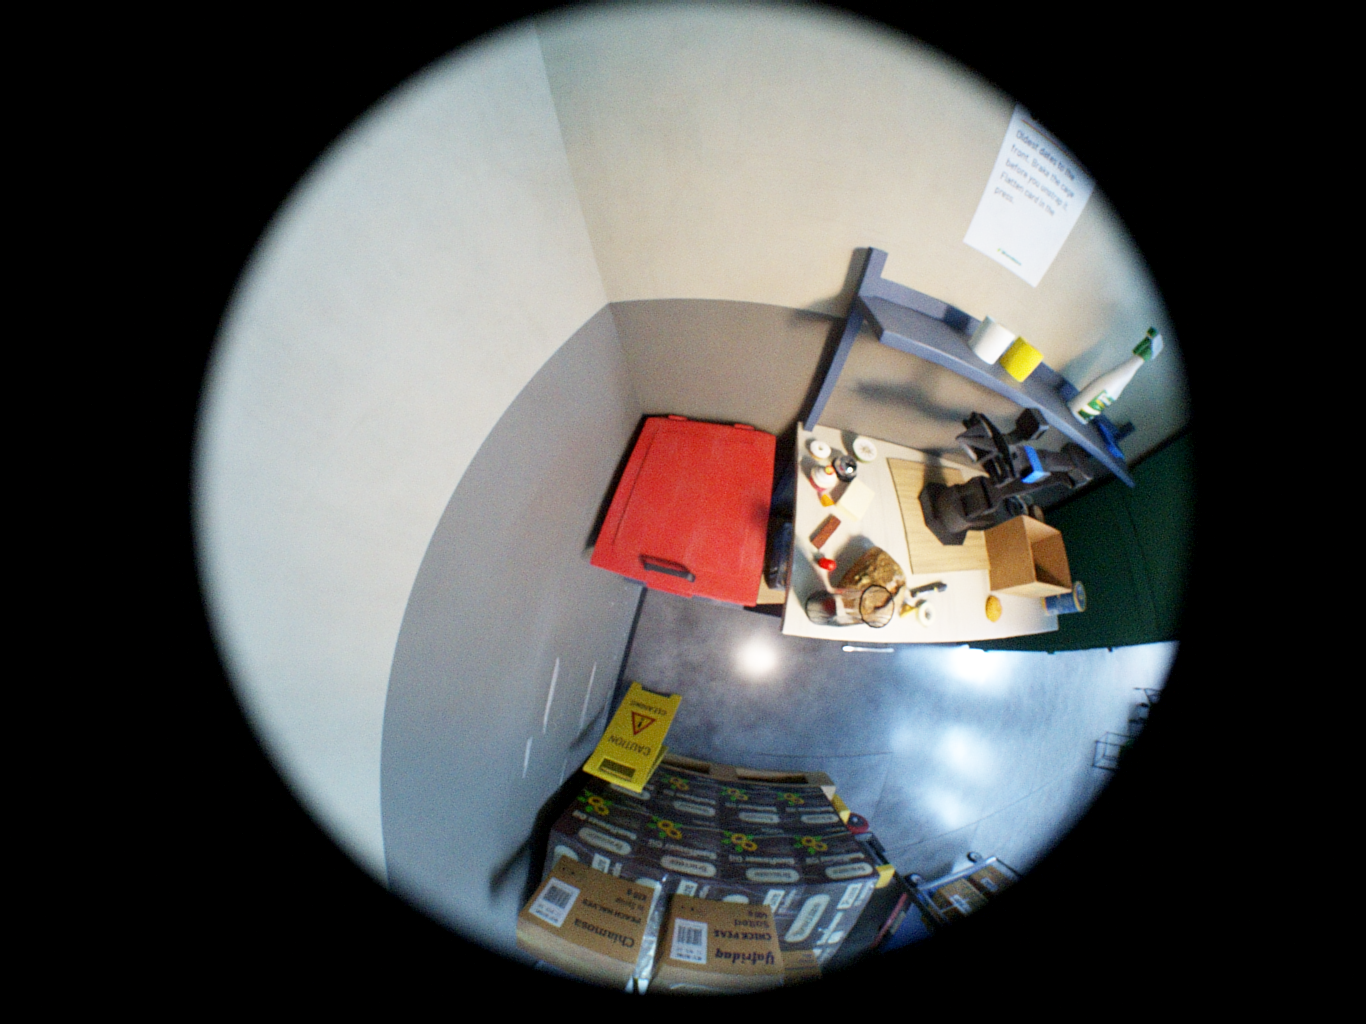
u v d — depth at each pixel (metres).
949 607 0.402
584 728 0.658
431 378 0.180
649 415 0.850
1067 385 0.182
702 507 0.601
